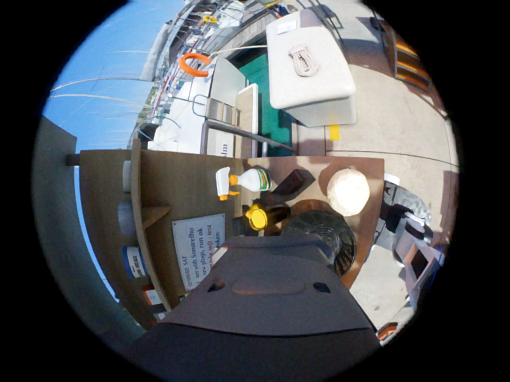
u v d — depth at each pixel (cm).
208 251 53.8
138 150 21.4
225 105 195.1
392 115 52.0
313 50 48.8
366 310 48.7
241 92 208.8
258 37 157.1
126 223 22.9
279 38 64.4
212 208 55.0
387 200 54.7
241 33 189.5
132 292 28.2
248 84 244.7
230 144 204.7
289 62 63.9
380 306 36.8
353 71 68.5
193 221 48.5
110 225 27.1
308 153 120.9
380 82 50.2
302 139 124.7
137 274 22.9
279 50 67.4
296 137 125.0
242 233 50.8
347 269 23.5
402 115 43.0
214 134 182.9
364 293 61.0
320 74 51.0
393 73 31.6
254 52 210.6
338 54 38.4
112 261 25.4
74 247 12.2
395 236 35.4
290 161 45.2
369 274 64.7
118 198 29.6
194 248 49.1
